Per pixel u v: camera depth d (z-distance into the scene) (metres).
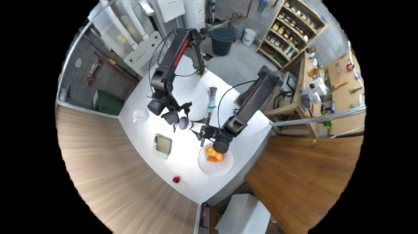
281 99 1.248
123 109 0.659
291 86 1.320
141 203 0.216
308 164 0.396
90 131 0.214
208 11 1.405
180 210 0.350
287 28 0.777
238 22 1.429
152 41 0.716
